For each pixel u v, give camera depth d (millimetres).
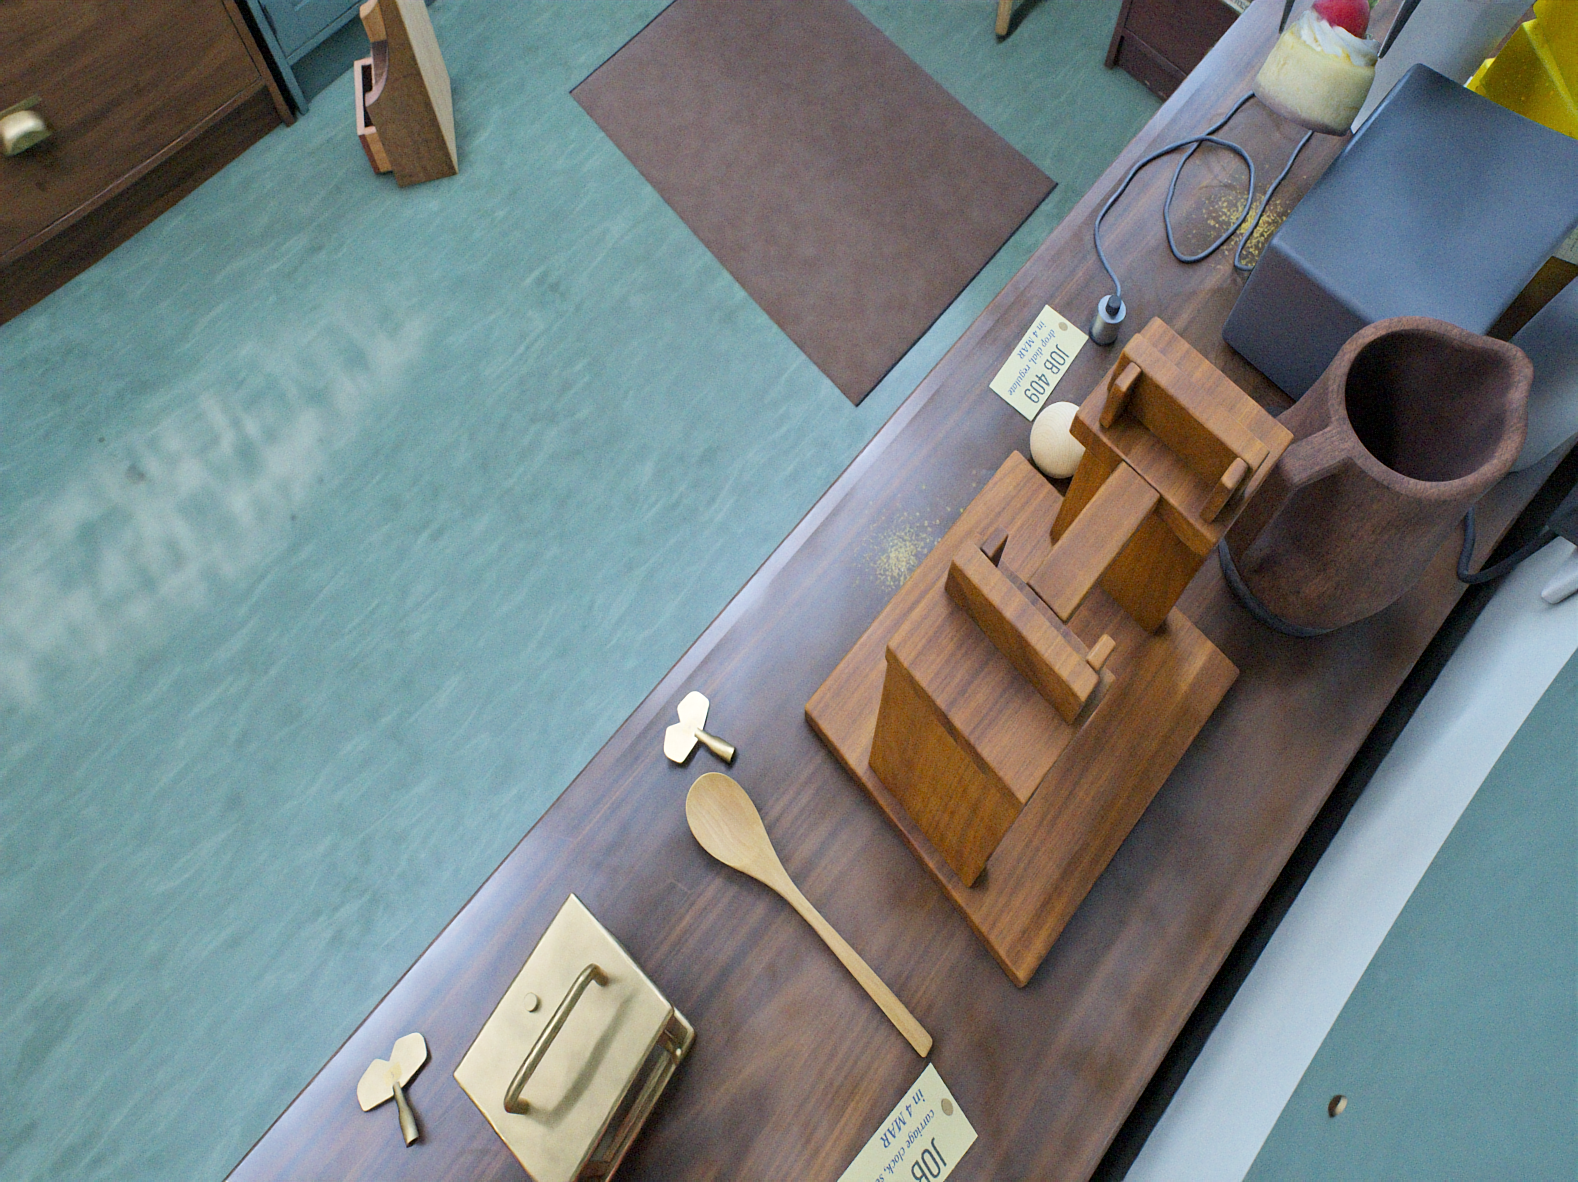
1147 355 543
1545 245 733
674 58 2101
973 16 2117
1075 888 667
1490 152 765
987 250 1889
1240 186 901
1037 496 775
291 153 2050
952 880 671
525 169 2014
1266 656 742
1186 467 553
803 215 1939
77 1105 1419
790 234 1923
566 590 1672
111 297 1930
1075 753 700
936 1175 626
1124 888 685
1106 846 676
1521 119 774
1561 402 719
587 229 1953
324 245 1960
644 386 1816
